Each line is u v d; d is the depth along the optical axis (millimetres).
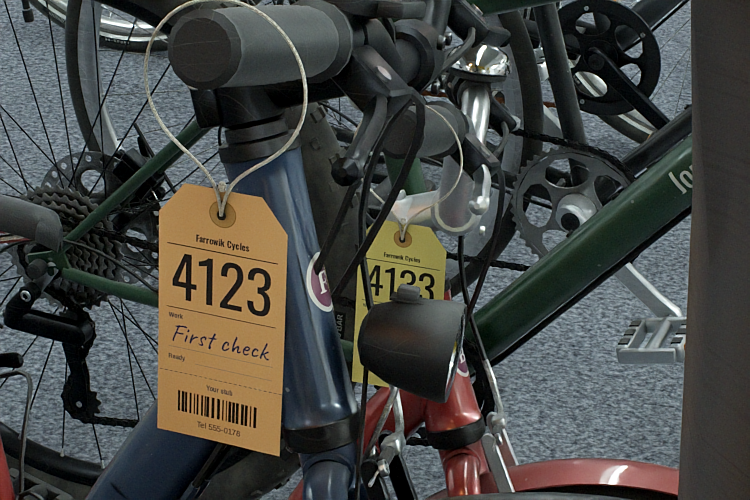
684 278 3240
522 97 2751
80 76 2992
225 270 956
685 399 91
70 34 2964
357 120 3780
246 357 968
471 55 1724
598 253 2126
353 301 2229
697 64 77
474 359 2196
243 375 971
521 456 2722
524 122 2764
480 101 1724
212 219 949
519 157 2789
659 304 2714
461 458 1668
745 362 82
